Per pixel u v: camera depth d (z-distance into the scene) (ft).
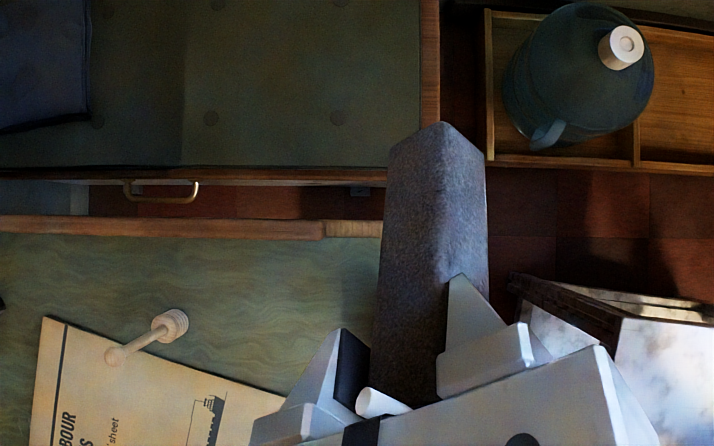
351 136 2.105
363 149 2.104
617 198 3.581
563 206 3.597
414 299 0.495
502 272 3.618
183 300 1.238
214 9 2.116
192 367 1.239
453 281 0.467
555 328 3.123
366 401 0.361
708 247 3.558
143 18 2.129
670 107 3.443
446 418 0.312
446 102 3.616
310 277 1.228
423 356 0.453
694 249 3.563
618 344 1.839
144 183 3.433
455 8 3.335
